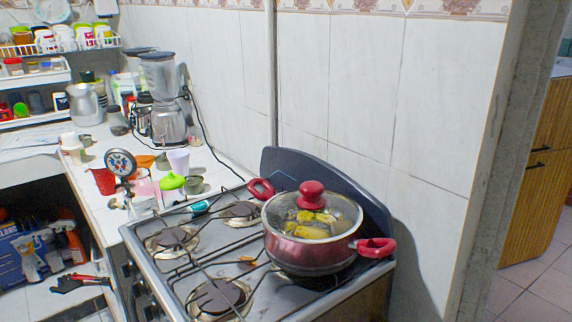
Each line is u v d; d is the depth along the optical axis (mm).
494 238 720
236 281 770
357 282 742
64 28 1920
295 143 1067
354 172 899
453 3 596
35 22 1981
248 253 851
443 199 716
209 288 725
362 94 808
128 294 960
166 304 704
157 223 973
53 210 2350
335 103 885
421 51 665
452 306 811
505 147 653
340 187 862
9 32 1931
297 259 704
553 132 1808
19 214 1948
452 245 729
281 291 742
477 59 590
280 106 1076
